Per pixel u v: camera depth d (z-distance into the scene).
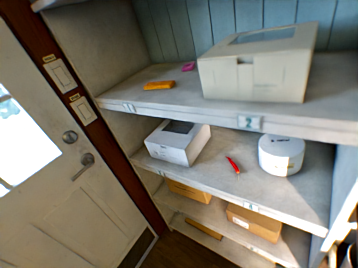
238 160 0.783
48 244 0.811
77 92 0.777
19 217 0.706
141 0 0.794
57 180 0.794
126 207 1.153
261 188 0.654
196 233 1.317
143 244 1.359
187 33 0.776
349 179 0.418
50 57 0.678
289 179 0.655
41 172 0.739
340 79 0.425
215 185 0.711
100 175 0.961
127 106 0.659
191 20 0.733
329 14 0.516
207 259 1.279
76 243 0.932
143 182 1.106
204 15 0.695
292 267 0.761
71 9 0.644
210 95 0.495
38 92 0.684
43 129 0.718
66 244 0.890
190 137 0.809
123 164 1.047
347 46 0.537
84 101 0.801
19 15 0.592
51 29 0.614
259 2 0.583
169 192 1.187
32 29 0.624
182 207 1.078
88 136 0.868
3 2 0.558
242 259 1.128
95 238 1.012
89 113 0.824
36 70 0.668
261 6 0.586
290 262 0.757
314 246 0.684
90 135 0.858
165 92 0.621
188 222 1.373
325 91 0.402
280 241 0.824
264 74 0.389
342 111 0.339
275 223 0.786
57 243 0.843
